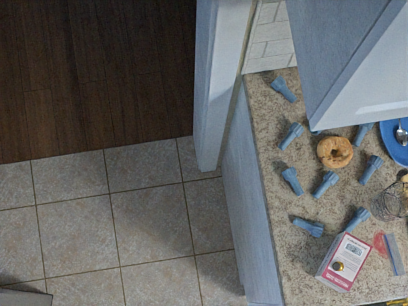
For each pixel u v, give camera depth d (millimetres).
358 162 1243
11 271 2126
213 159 1991
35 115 2205
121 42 2243
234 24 1007
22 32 2248
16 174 2174
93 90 2218
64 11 2260
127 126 2199
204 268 2128
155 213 2155
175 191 2166
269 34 1086
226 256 2134
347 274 1146
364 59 545
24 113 2206
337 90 639
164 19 2256
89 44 2242
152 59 2234
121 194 2164
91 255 2134
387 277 1211
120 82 2222
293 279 1210
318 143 1249
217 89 1315
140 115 2205
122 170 2176
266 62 1220
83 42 2243
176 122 2201
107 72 2227
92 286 2119
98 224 2149
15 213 2155
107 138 2193
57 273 2125
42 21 2254
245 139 1406
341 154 1224
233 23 1003
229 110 1525
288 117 1256
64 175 2173
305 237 1222
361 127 1230
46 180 2171
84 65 2231
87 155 2184
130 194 2164
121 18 2256
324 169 1241
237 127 1519
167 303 2111
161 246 2138
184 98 2214
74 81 2222
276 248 1219
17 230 2146
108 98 2214
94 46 2241
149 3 2264
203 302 2111
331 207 1230
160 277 2123
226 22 995
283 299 1214
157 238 2142
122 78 2224
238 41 1079
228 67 1196
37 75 2226
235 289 2118
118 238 2142
